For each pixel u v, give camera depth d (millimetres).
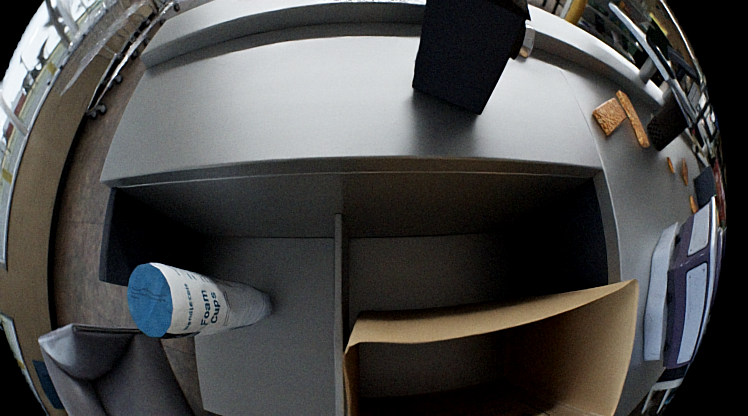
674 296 100
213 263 532
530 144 241
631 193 218
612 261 209
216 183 285
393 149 242
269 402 431
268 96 269
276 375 454
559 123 251
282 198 334
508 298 450
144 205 349
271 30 315
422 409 353
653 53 146
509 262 511
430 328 210
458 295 497
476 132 246
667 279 126
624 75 263
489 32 154
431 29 179
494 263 513
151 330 182
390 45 290
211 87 282
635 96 290
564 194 320
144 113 281
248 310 359
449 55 196
